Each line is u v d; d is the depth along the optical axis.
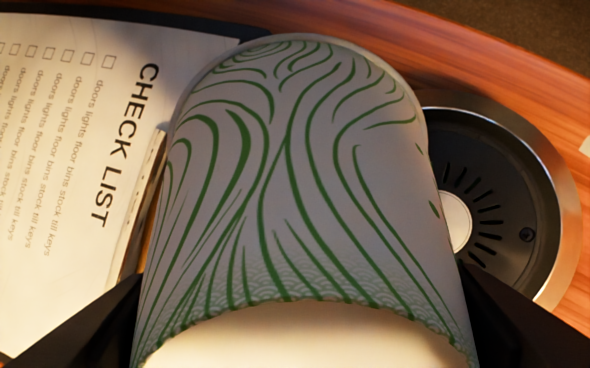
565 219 0.189
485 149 0.189
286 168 0.080
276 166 0.080
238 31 0.217
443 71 0.206
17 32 0.241
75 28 0.233
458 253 0.200
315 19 0.212
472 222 0.196
